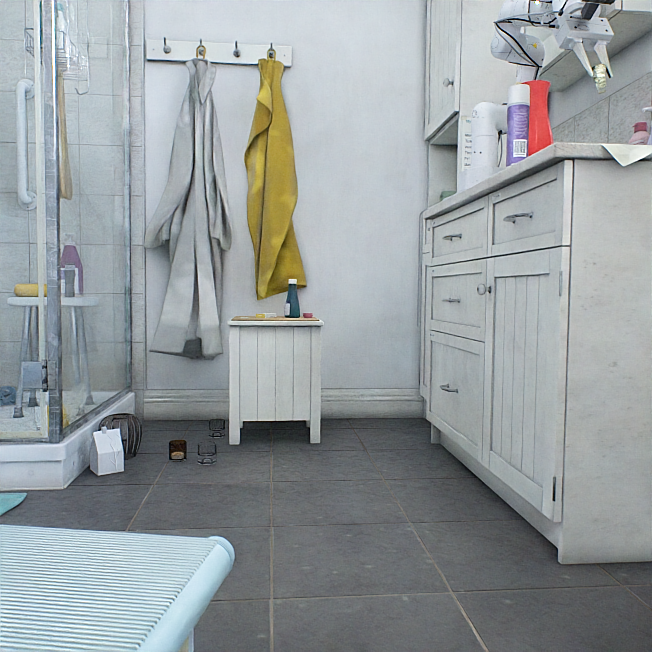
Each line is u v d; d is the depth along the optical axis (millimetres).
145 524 1408
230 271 2555
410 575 1167
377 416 2634
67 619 499
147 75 2479
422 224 2622
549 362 1233
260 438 2247
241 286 2563
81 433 1798
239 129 2526
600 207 1185
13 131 2433
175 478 1757
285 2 2515
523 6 1626
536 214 1313
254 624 989
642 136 1548
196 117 2344
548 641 949
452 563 1220
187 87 2398
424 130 2600
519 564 1219
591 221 1184
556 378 1203
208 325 2379
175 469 1846
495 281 1545
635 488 1225
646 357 1211
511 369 1445
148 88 2482
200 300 2368
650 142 1486
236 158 2531
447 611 1036
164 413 2546
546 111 1480
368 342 2628
